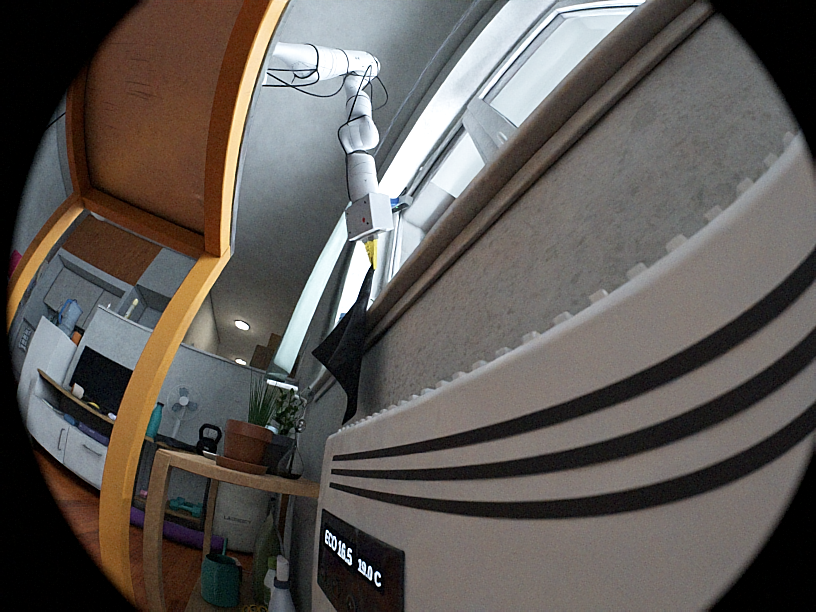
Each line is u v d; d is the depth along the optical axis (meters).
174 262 2.886
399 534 0.091
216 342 4.966
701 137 0.094
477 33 1.013
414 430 0.113
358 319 0.458
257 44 0.134
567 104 0.196
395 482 0.109
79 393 0.646
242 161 0.252
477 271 0.286
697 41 0.073
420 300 0.394
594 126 0.187
